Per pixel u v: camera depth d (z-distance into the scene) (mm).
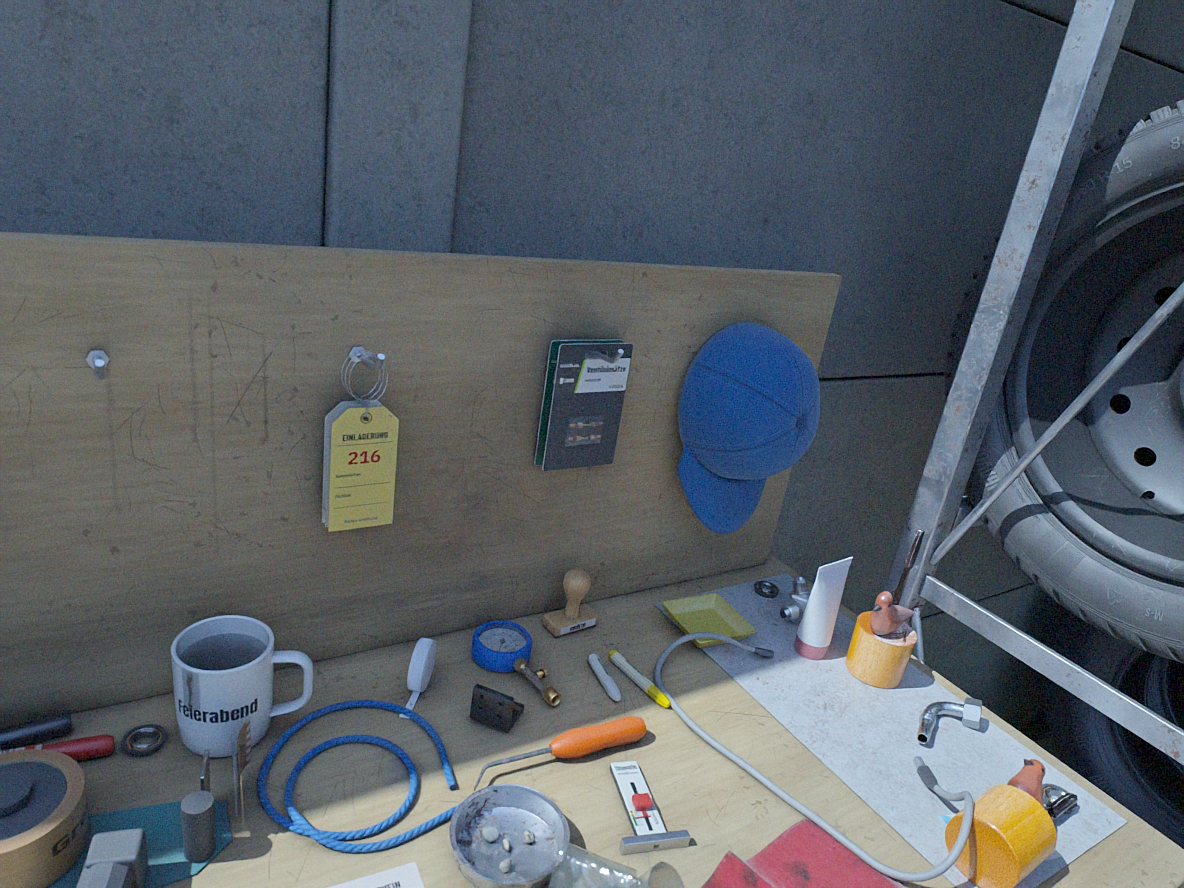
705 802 719
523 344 798
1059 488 930
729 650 940
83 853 580
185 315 626
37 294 569
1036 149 848
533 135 802
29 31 571
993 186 1219
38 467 613
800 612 1004
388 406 747
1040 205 849
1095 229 878
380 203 732
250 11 637
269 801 645
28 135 594
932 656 1748
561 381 810
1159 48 1308
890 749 819
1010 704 2113
